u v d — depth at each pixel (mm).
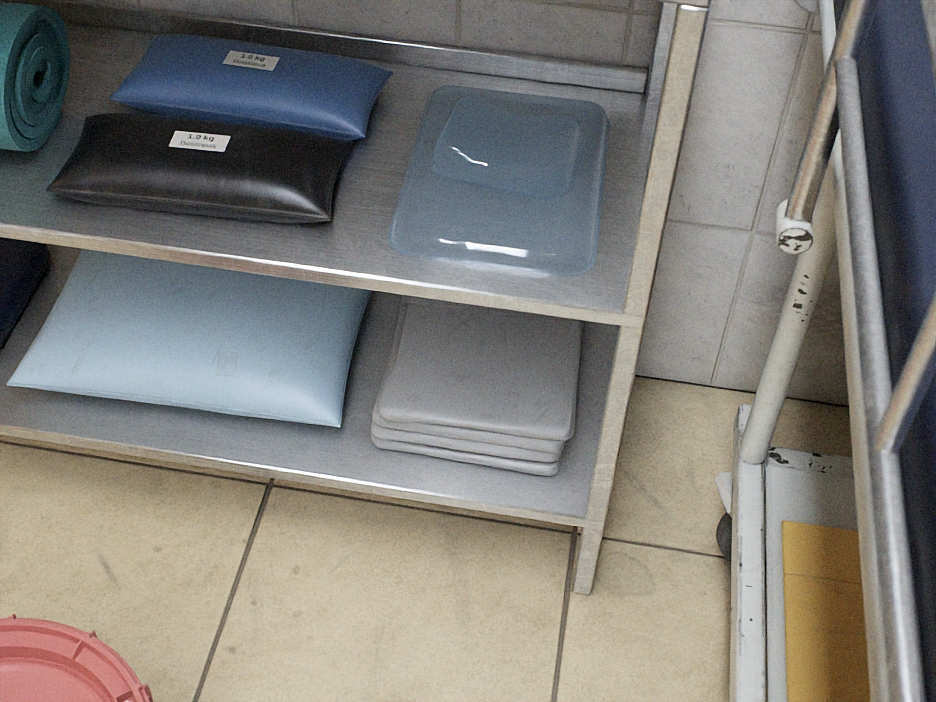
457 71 1516
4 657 1228
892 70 994
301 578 1585
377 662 1505
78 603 1549
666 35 1415
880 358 682
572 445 1547
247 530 1635
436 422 1467
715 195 1598
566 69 1488
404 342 1549
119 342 1527
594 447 1545
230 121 1408
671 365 1827
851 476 1417
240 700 1464
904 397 607
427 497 1493
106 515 1645
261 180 1275
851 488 1389
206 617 1541
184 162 1286
